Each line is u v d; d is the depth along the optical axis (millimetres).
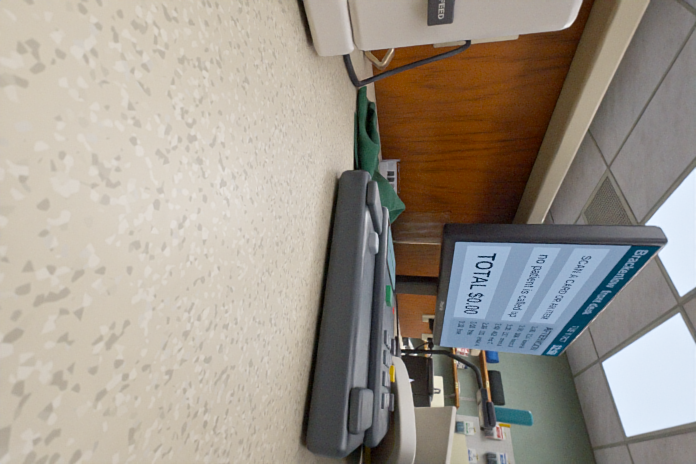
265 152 150
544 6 173
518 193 700
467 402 3499
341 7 187
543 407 3361
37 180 60
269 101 155
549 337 803
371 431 239
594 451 3055
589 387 3139
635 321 2481
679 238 2066
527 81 512
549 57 480
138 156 81
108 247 73
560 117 522
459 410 3466
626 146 2581
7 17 55
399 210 455
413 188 734
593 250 536
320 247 237
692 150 1968
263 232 148
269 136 154
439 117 584
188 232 99
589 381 3139
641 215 2413
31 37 59
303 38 202
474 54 492
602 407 2921
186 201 98
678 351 2076
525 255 574
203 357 106
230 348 121
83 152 68
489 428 919
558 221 3810
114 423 75
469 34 190
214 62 112
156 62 87
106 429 73
